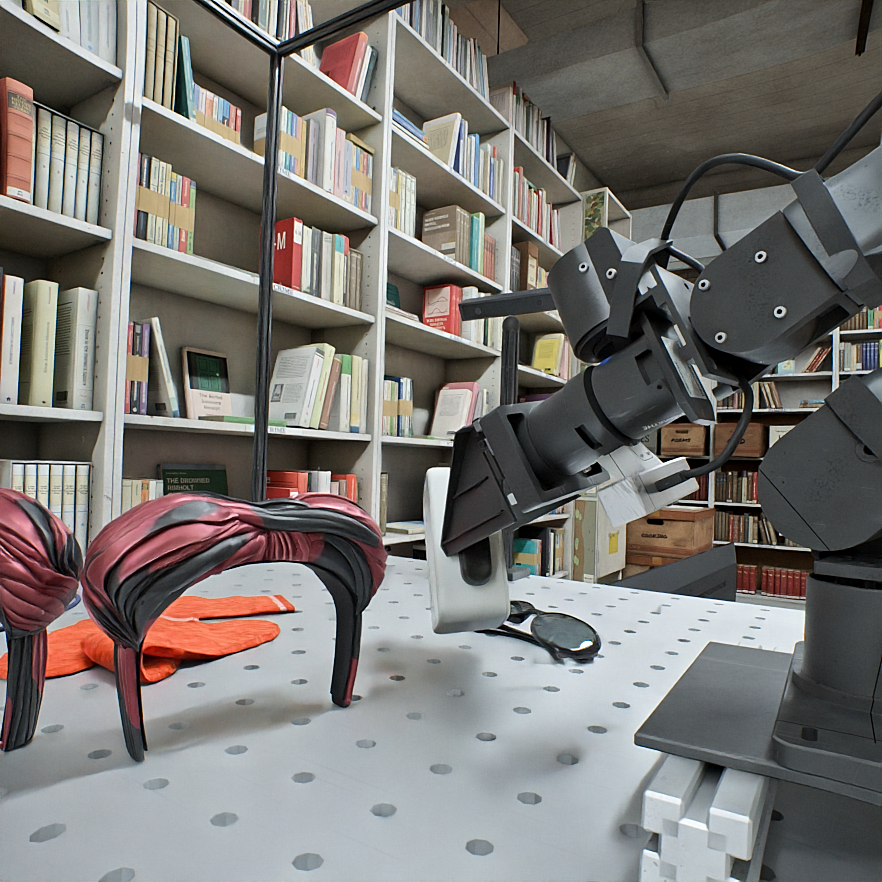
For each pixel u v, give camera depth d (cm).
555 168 299.2
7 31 110.9
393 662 51.9
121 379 122.3
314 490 172.5
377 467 188.8
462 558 47.5
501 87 268.1
